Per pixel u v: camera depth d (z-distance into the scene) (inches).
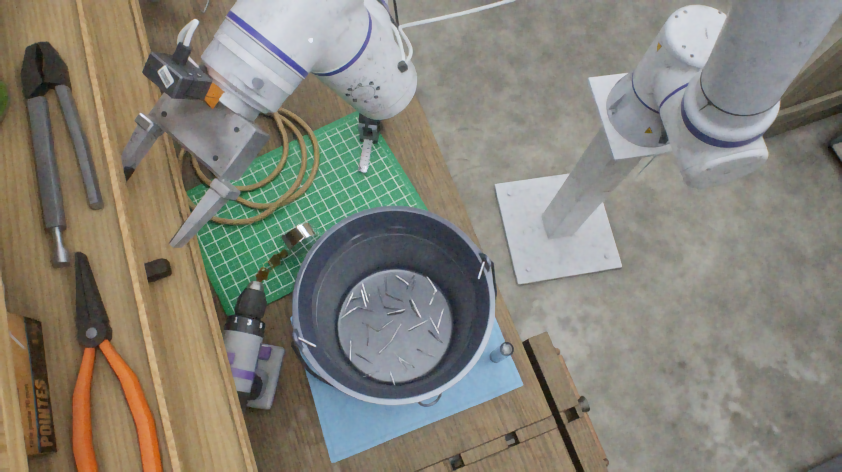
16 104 20.44
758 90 31.80
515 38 93.18
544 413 39.91
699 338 77.71
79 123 19.89
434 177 45.67
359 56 24.07
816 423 74.58
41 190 18.85
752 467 72.27
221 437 24.27
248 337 31.39
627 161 57.84
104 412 17.06
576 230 79.39
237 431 24.11
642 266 80.88
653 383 75.34
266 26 20.84
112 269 18.56
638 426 73.34
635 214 83.58
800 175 87.37
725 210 84.58
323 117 47.00
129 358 17.64
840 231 84.43
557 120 88.26
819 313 79.81
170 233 27.24
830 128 90.69
